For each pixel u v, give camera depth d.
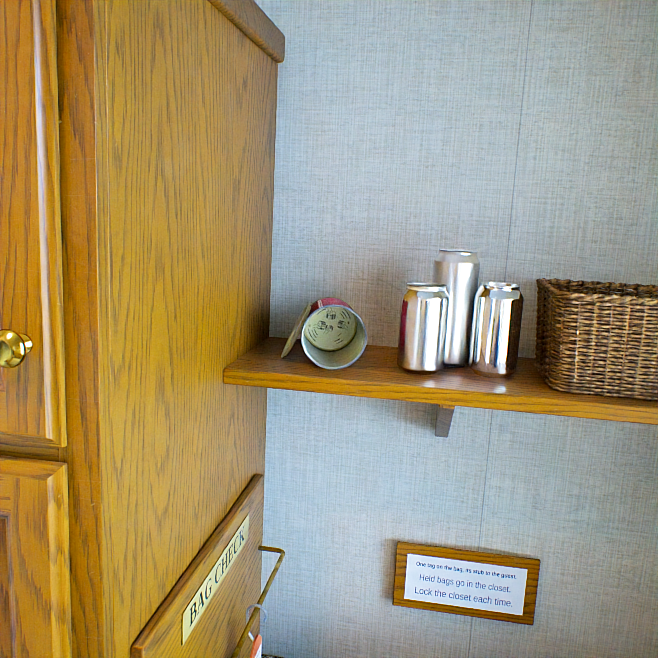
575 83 0.977
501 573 1.101
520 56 0.983
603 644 1.118
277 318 1.118
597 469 1.069
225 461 0.920
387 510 1.143
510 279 1.041
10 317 0.535
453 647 1.166
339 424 1.131
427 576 1.125
